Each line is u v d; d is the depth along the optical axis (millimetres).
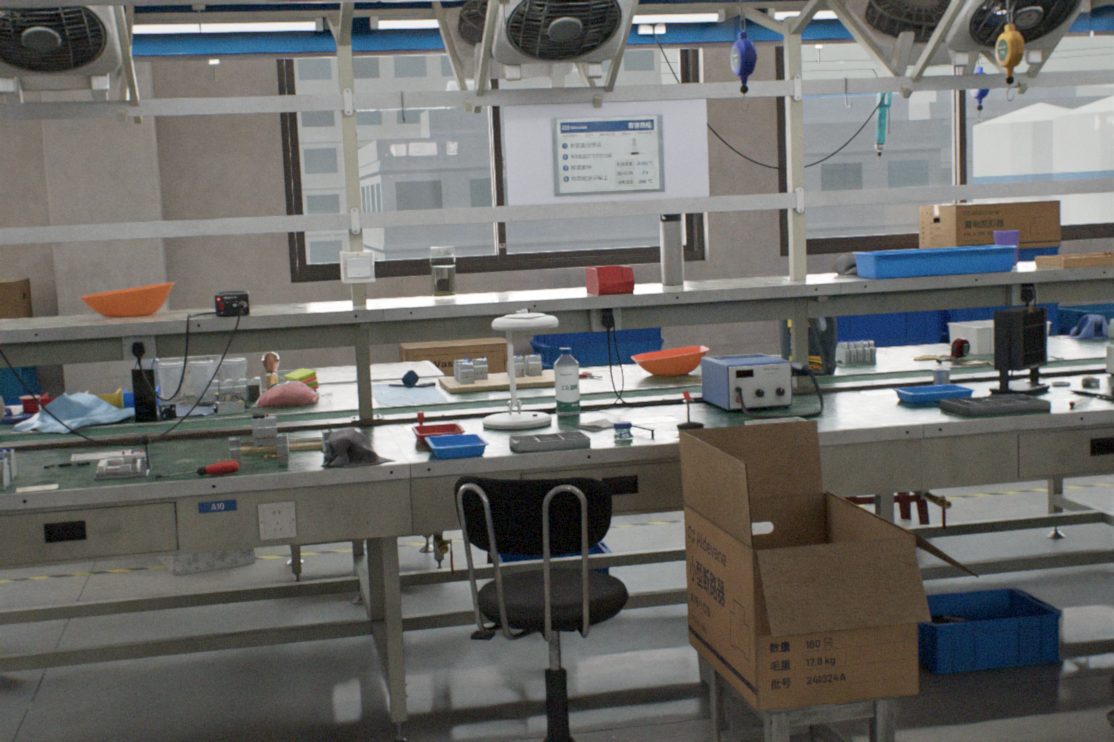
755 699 3080
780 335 4935
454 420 4232
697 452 3352
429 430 3963
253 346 4157
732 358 4284
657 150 4314
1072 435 3899
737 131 7848
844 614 3016
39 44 3673
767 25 4547
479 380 5001
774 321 7997
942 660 4133
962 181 8211
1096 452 3940
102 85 3853
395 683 3720
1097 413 3887
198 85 7294
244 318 3958
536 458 3607
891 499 3930
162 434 3776
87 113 3997
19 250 7213
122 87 4114
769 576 3021
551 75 4416
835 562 3055
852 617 3016
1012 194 4540
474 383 4909
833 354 4862
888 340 7525
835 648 3094
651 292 4212
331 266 7590
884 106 5167
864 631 3102
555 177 4265
